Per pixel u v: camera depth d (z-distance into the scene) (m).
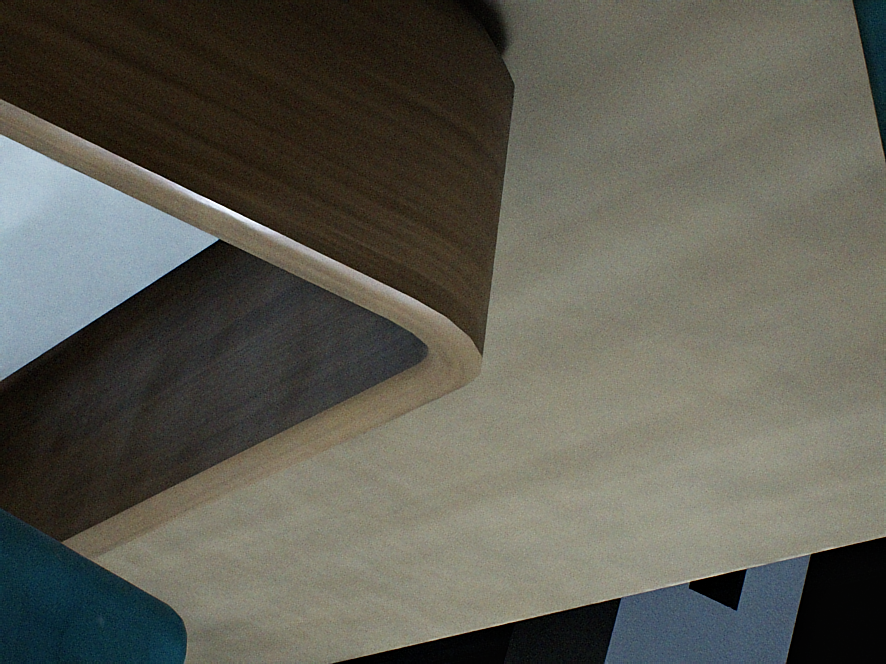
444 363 0.208
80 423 0.308
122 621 0.079
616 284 0.266
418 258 0.201
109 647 0.078
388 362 0.219
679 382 0.286
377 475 0.347
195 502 0.265
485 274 0.208
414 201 0.203
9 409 0.339
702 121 0.228
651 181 0.242
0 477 0.337
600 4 0.214
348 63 0.204
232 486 0.256
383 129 0.204
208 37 0.198
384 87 0.205
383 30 0.208
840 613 1.021
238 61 0.199
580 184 0.247
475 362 0.207
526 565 0.366
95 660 0.077
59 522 0.302
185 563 0.418
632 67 0.223
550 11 0.218
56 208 0.270
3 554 0.076
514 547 0.360
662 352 0.280
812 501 0.309
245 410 0.251
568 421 0.307
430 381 0.212
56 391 0.322
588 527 0.342
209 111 0.196
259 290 0.259
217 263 0.270
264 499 0.372
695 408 0.292
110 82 0.192
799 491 0.307
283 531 0.385
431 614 0.404
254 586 0.419
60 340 0.309
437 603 0.397
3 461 0.339
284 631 0.441
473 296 0.205
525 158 0.245
